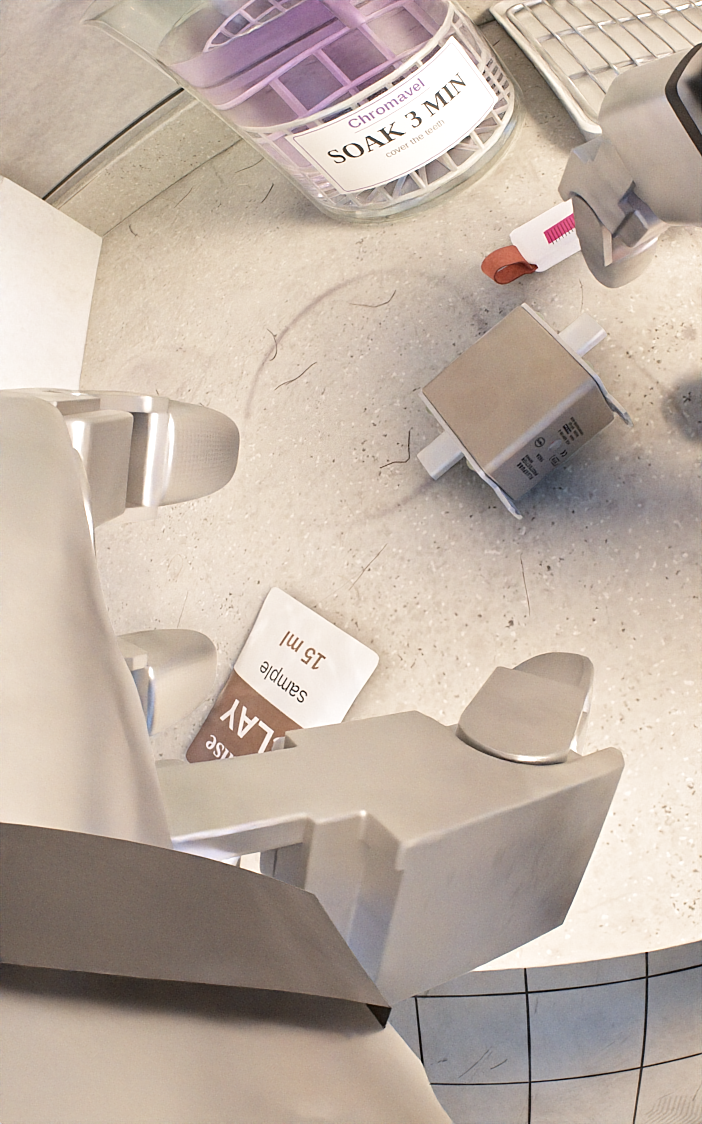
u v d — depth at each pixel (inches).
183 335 15.24
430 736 3.16
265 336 13.71
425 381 11.34
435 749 3.04
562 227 10.14
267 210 14.94
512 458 9.00
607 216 6.33
